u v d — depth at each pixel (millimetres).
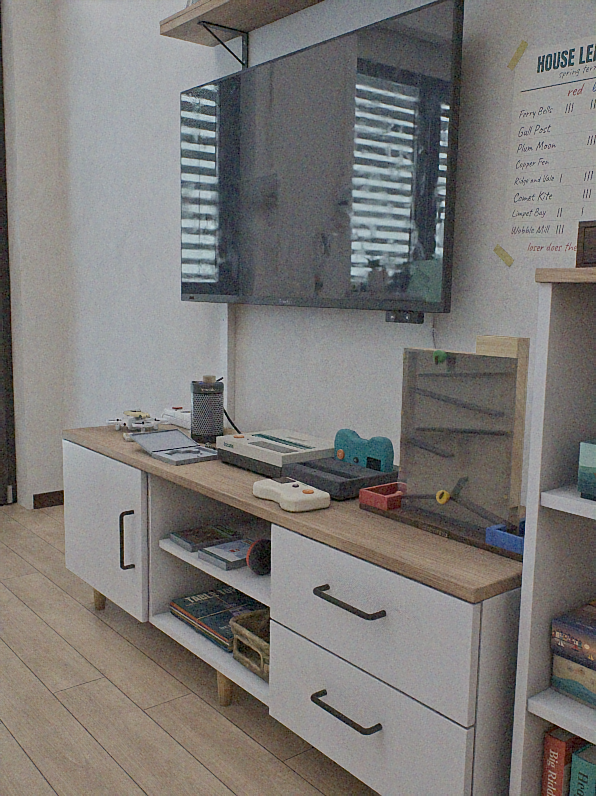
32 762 1476
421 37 1462
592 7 1291
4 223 3053
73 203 2956
